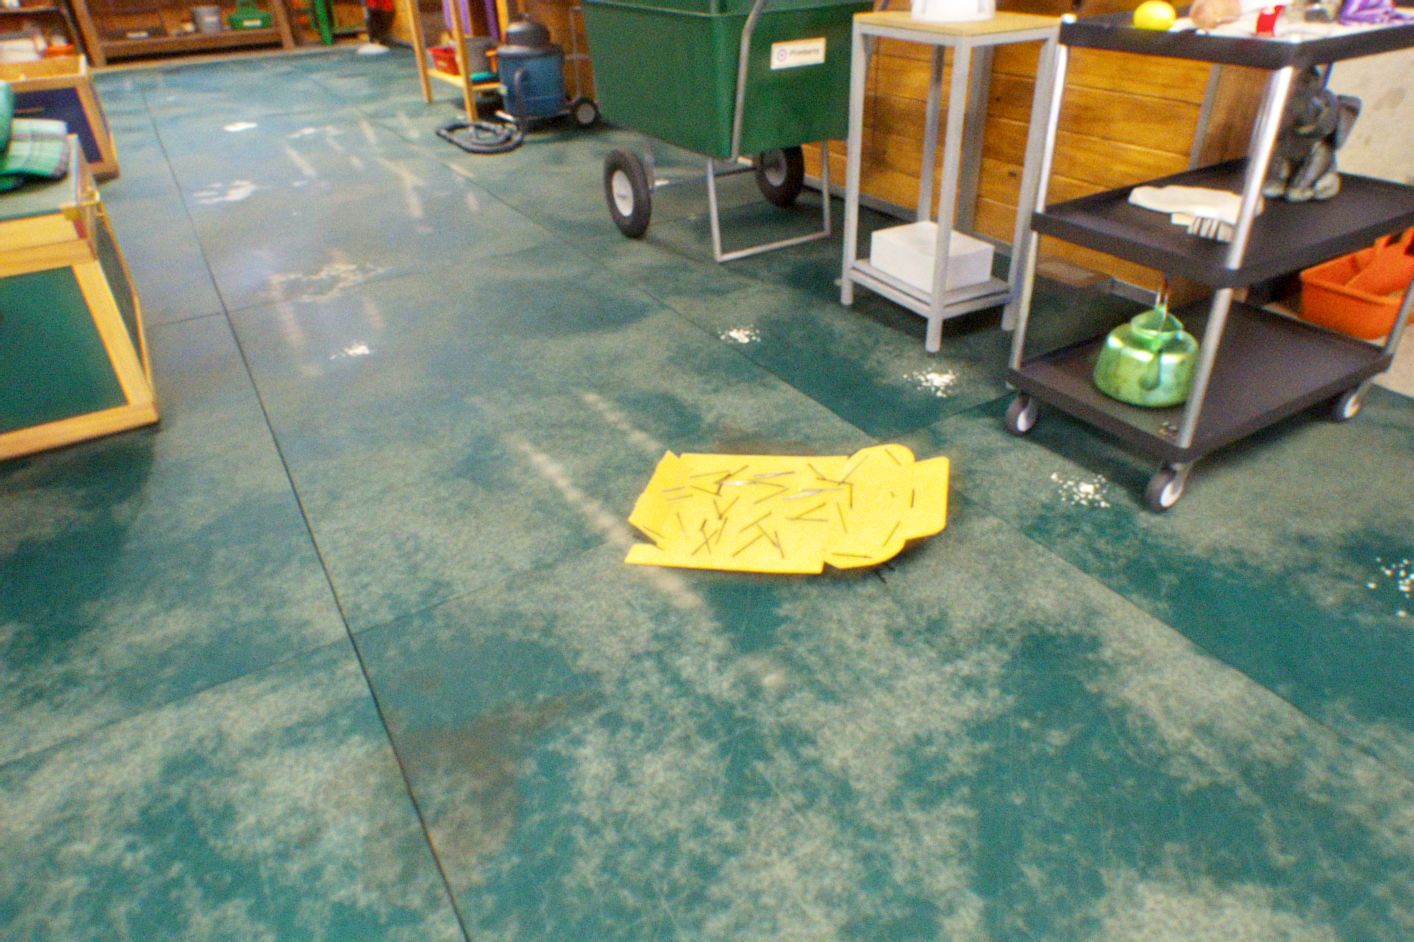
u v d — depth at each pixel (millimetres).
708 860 1191
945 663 1484
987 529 1795
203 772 1342
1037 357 2071
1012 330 2615
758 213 3692
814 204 3777
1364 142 2619
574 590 1675
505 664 1515
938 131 3191
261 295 3064
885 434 2128
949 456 2035
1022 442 2077
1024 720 1376
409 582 1711
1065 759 1312
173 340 2754
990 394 2282
